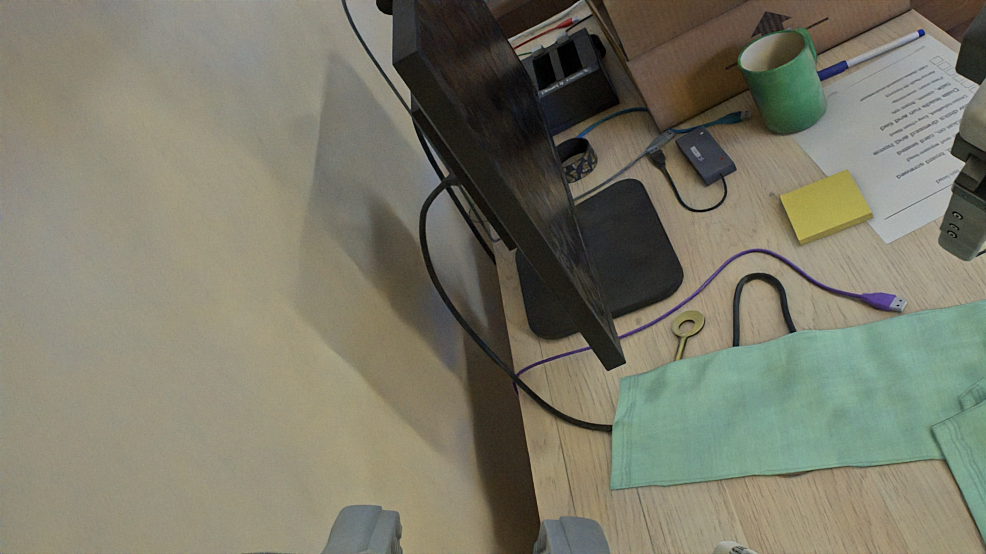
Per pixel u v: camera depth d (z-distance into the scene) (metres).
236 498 0.497
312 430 0.618
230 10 0.850
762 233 0.847
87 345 0.440
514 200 0.564
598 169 1.077
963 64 0.381
